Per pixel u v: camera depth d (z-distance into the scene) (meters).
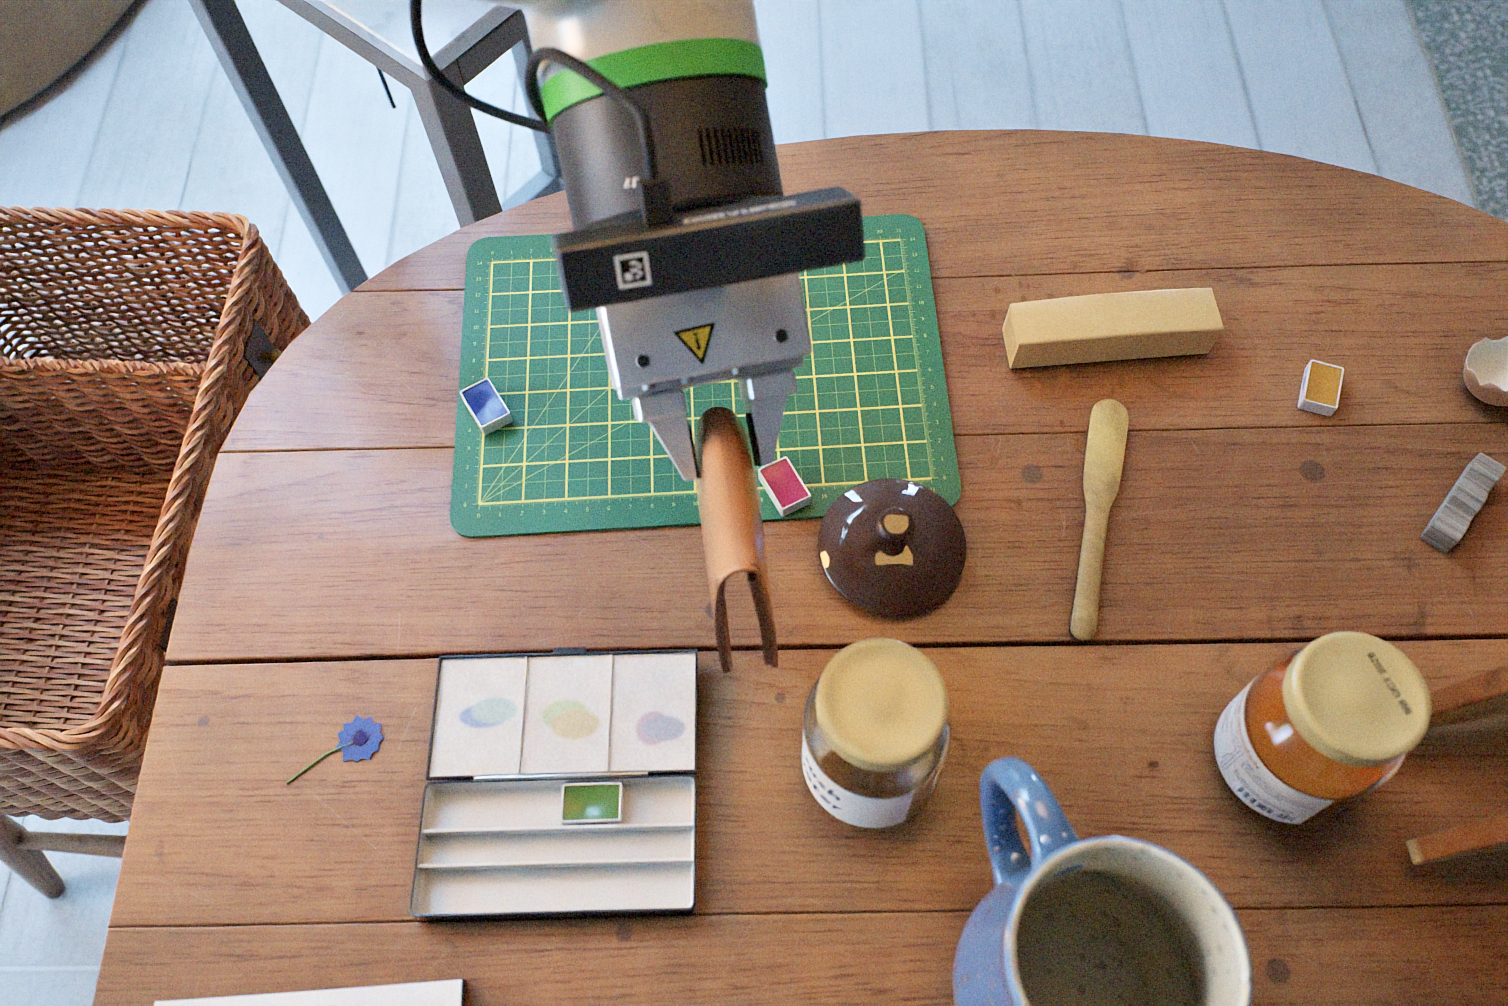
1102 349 0.751
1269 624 0.684
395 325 0.795
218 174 1.841
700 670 0.680
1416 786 0.642
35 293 1.063
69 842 1.220
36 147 1.877
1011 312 0.751
